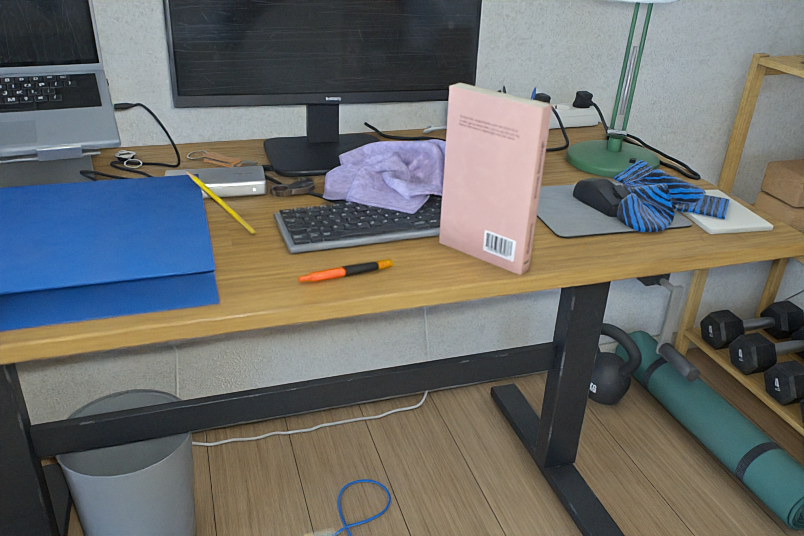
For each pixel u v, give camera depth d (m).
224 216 1.111
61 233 0.931
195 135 1.439
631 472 1.691
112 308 0.867
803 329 1.920
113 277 0.836
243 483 1.621
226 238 1.045
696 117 1.779
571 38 1.581
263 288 0.923
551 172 1.323
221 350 1.692
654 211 1.151
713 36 1.685
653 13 1.611
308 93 1.250
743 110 1.755
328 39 1.224
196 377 1.707
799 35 1.754
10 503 1.255
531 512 1.573
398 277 0.960
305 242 1.010
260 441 1.740
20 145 1.073
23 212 0.982
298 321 0.896
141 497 1.288
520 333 1.944
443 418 1.834
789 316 1.982
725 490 1.653
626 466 1.707
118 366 1.632
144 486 1.279
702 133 1.807
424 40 1.273
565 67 1.610
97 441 1.277
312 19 1.203
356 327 1.775
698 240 1.088
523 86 1.601
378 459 1.699
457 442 1.758
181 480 1.351
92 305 0.871
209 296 0.897
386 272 0.971
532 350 1.485
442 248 1.039
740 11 1.675
